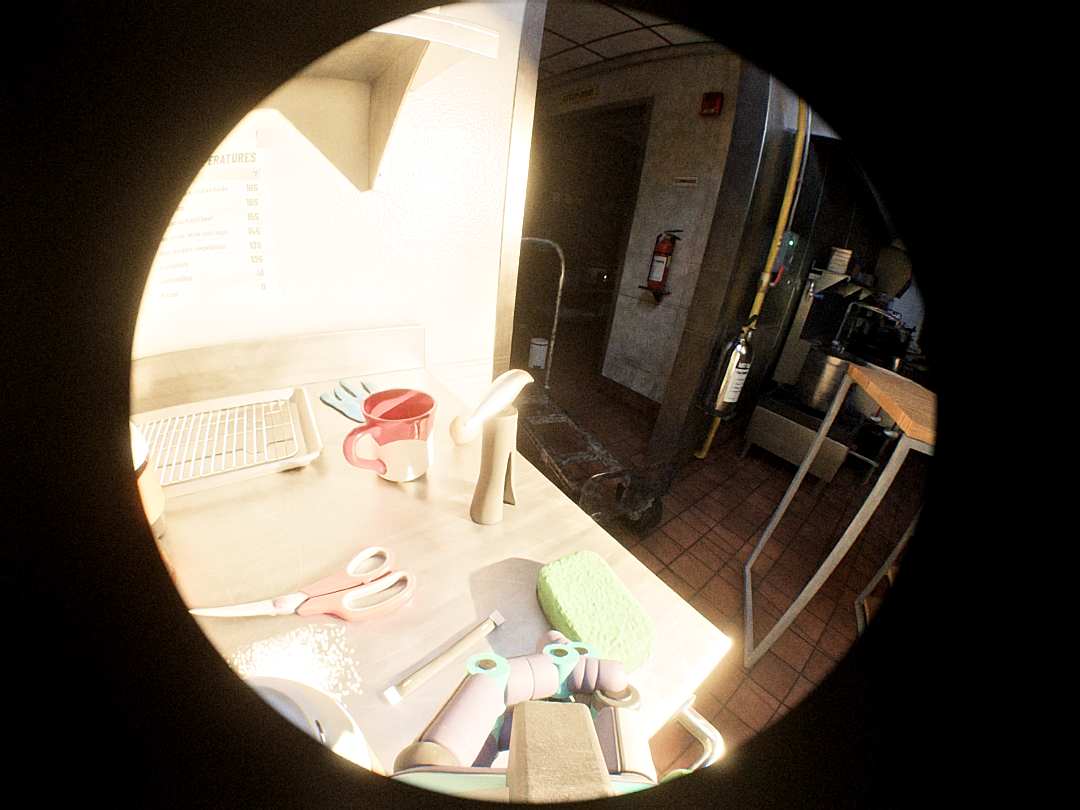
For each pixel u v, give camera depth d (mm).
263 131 464
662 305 2460
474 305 848
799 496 1990
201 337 539
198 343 539
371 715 216
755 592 1355
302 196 551
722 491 1974
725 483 2048
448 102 618
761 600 1319
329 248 613
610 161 4952
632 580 354
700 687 1003
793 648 1118
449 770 60
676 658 281
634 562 375
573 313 4899
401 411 478
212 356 540
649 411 2708
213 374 551
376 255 669
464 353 887
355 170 582
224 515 352
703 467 2181
